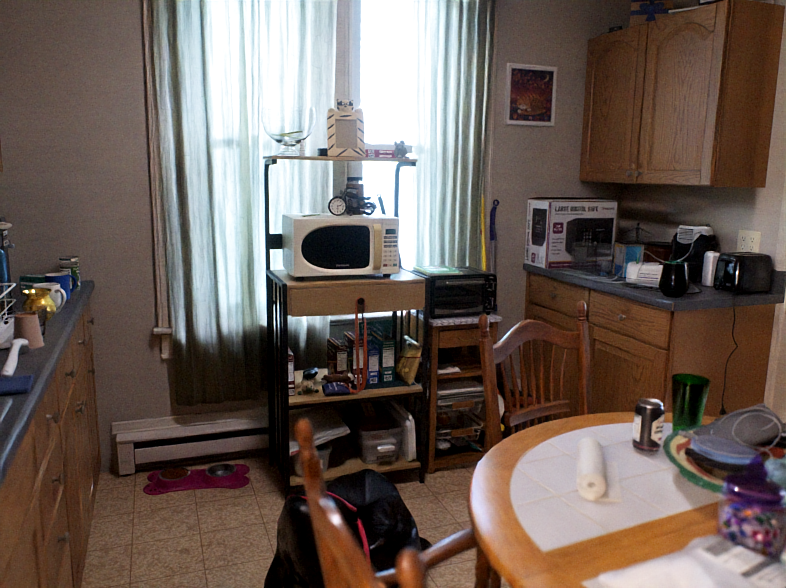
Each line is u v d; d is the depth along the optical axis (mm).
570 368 3281
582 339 2103
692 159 2850
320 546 1113
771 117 2811
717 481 1260
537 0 3365
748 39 2695
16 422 1262
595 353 3094
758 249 2915
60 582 1669
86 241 2834
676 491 1354
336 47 3041
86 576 2258
